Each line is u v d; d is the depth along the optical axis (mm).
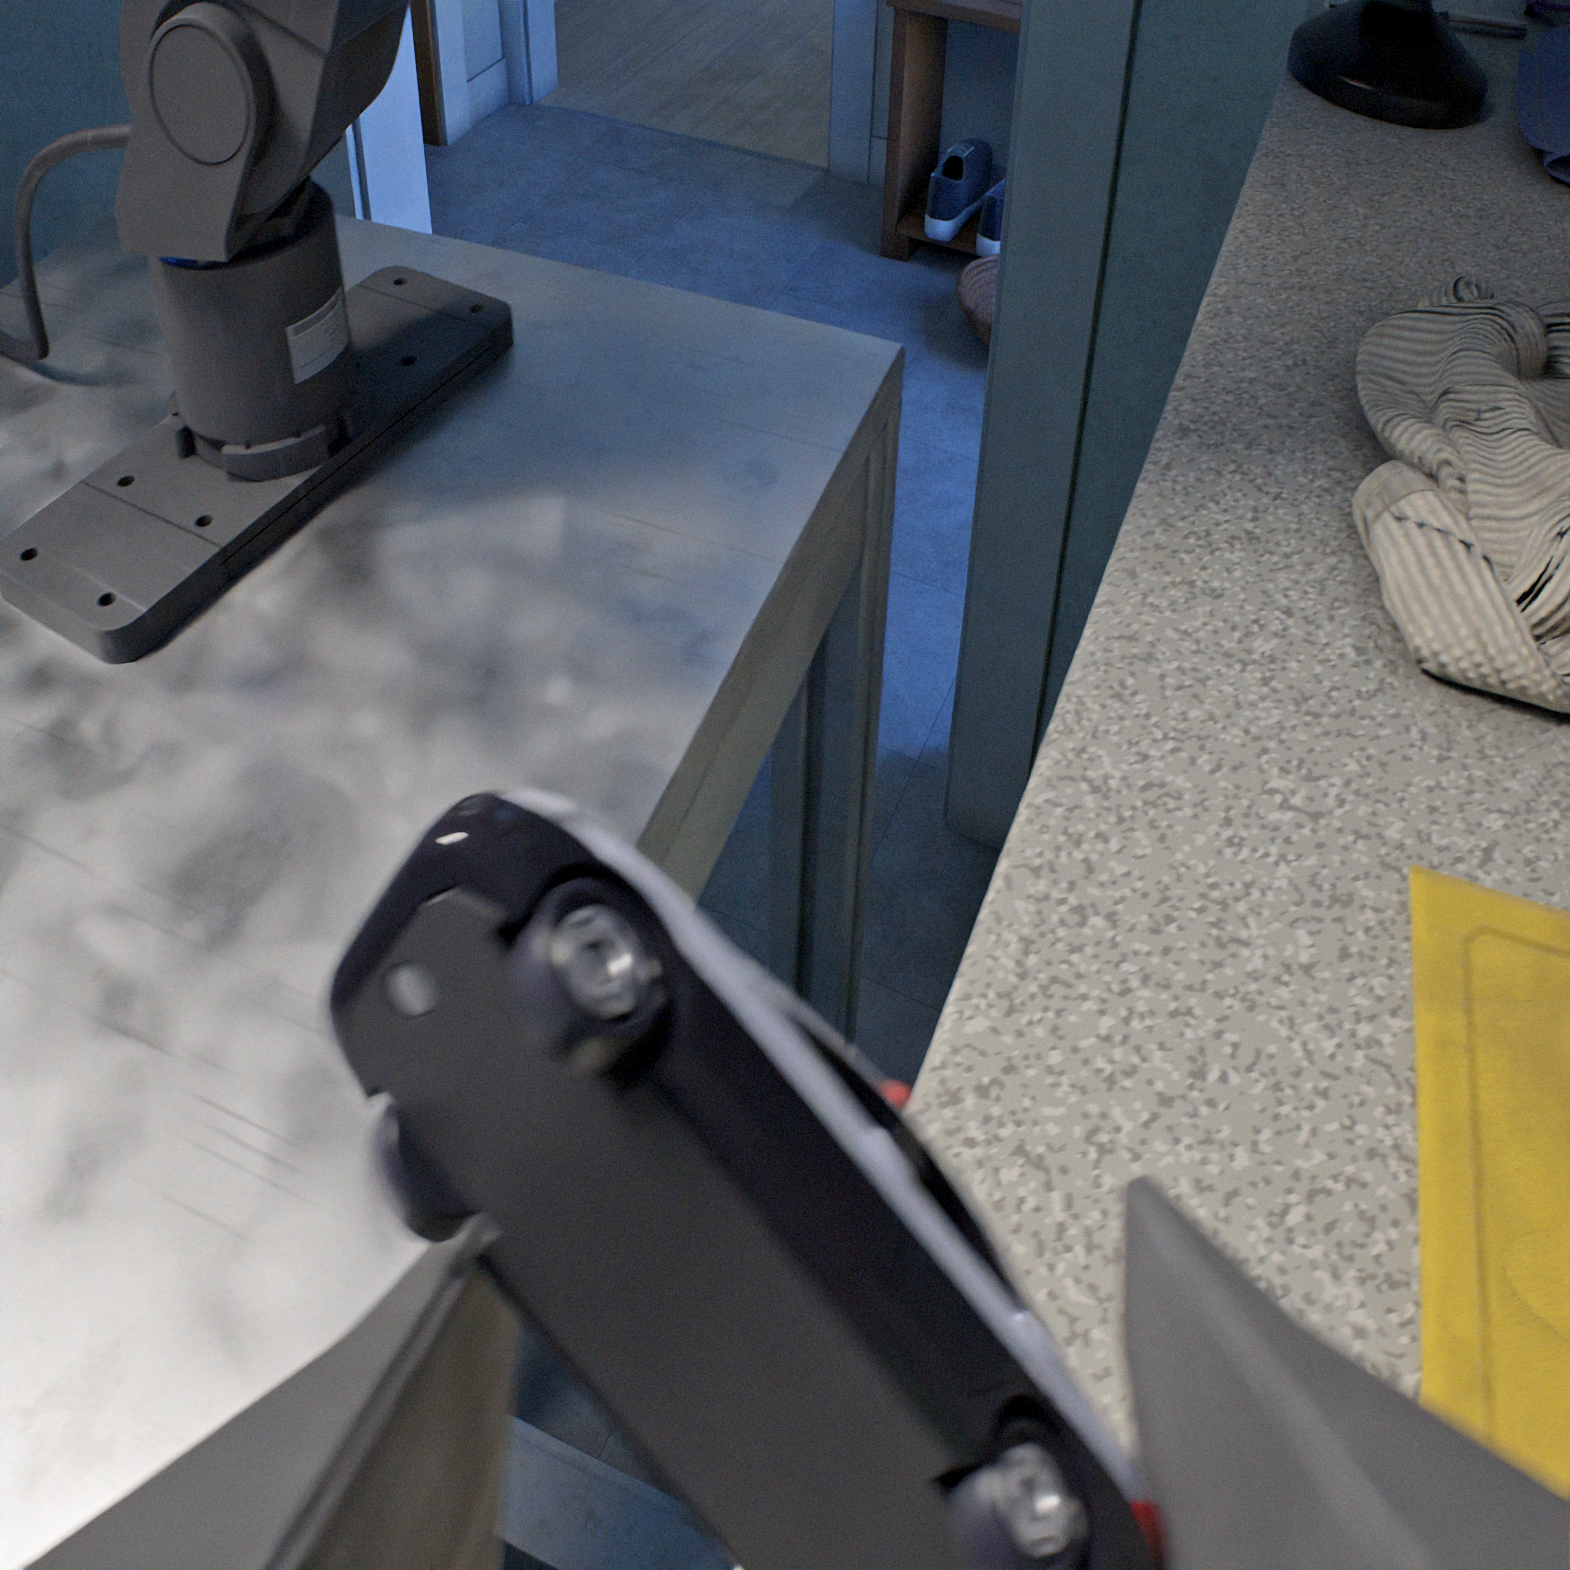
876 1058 1557
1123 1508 104
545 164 3166
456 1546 102
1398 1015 363
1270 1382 89
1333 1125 340
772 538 441
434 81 3150
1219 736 433
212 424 433
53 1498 242
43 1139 292
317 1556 76
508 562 430
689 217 2984
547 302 544
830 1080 104
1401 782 422
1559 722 443
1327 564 497
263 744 375
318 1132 296
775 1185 94
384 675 394
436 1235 104
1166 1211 114
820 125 3355
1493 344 540
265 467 437
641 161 3184
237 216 388
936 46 2810
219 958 326
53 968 322
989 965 371
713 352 519
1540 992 363
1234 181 1263
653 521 446
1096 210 1319
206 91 363
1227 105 1232
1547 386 559
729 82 3540
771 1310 97
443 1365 100
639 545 437
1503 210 724
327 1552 77
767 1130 95
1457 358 537
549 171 3140
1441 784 422
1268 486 529
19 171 2005
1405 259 673
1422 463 510
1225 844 403
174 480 440
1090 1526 102
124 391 498
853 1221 97
